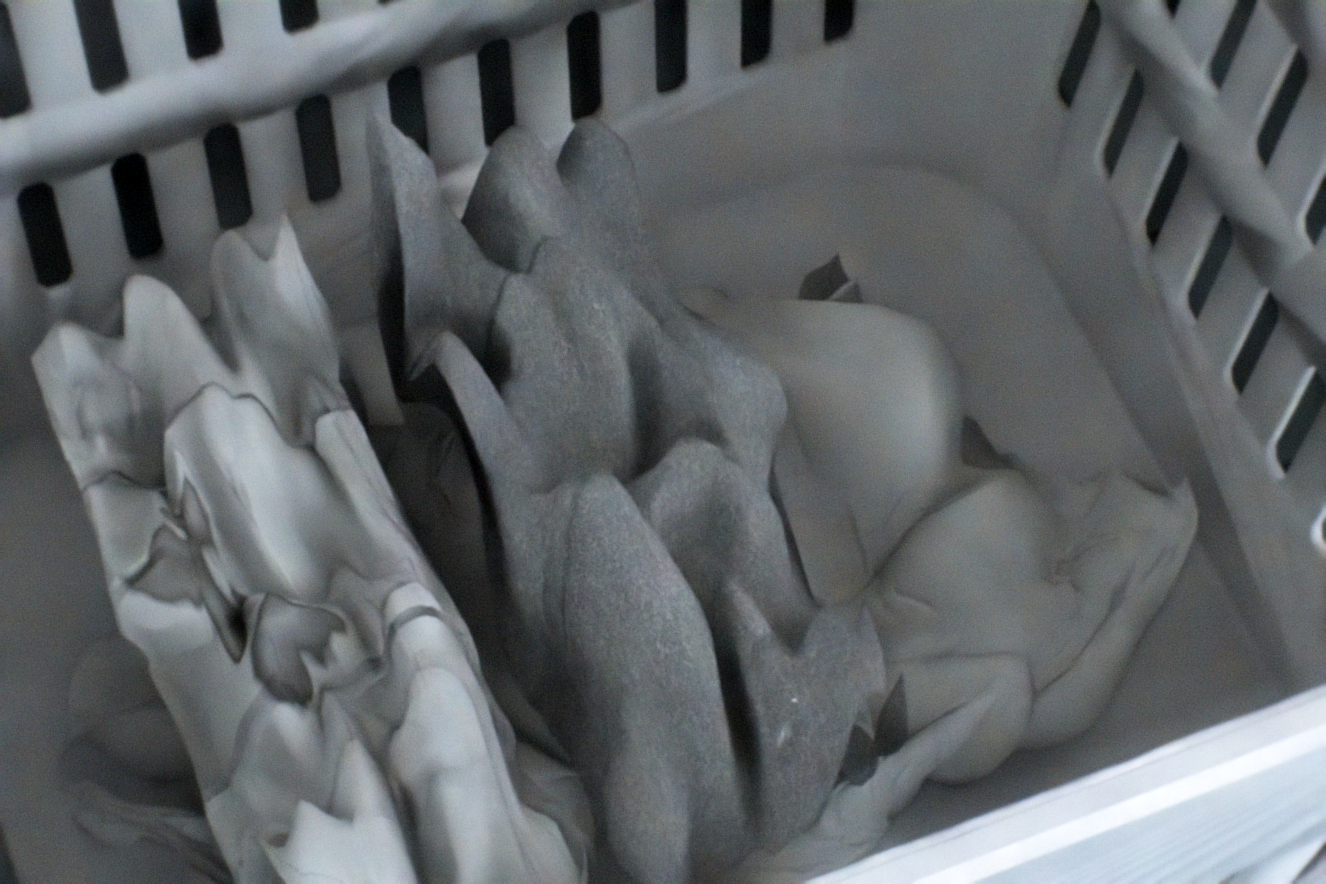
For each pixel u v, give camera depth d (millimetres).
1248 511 1006
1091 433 1063
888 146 1109
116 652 963
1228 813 711
